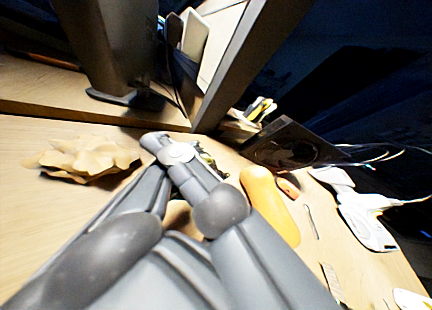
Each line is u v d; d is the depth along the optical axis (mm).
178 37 183
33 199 70
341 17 1398
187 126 220
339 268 143
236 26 120
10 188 69
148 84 195
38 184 75
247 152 233
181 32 178
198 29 171
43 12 201
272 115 2422
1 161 75
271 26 106
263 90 2752
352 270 150
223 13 141
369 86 1447
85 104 138
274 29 109
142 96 195
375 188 1043
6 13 163
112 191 92
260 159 241
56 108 118
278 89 2420
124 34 99
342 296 105
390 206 235
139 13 116
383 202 237
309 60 1943
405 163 1186
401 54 1173
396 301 143
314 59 1882
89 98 149
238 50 118
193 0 285
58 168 76
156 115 196
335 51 1664
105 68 95
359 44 1414
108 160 86
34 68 143
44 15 193
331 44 1703
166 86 350
